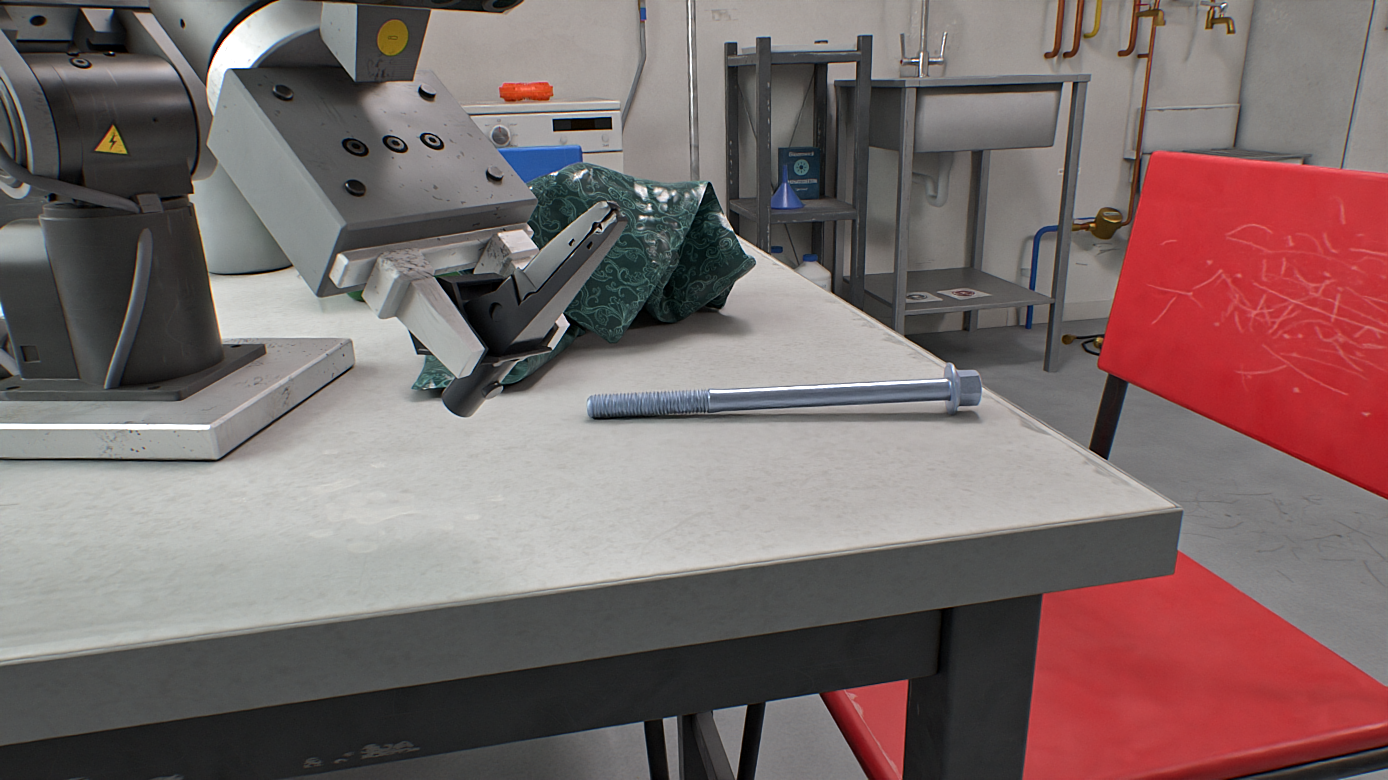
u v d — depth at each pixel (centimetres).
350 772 129.1
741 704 37.3
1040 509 33.9
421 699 34.2
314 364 48.5
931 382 43.0
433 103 33.0
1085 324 342.7
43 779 32.1
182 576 30.9
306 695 28.8
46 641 27.4
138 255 42.1
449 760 130.9
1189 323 87.3
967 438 40.6
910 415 43.5
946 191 293.3
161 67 42.9
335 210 27.1
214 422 40.0
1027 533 32.7
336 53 29.5
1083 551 33.4
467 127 33.2
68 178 40.6
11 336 44.3
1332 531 187.7
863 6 296.8
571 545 32.2
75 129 39.6
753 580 30.9
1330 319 73.2
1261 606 79.8
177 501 36.5
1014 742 40.0
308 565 31.4
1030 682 39.1
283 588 30.0
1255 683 69.9
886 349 53.9
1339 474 72.0
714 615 31.0
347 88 30.9
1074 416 253.0
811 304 64.9
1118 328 96.7
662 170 299.9
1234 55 329.2
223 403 42.4
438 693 34.3
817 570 31.3
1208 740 64.1
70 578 31.0
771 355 53.4
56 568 31.6
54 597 29.8
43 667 26.8
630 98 287.3
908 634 38.0
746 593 31.0
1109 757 62.8
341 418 45.2
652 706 36.5
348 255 27.7
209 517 35.1
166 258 43.3
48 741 31.7
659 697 36.4
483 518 34.4
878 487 36.1
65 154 39.7
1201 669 71.7
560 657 30.3
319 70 30.7
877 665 38.1
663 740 105.5
